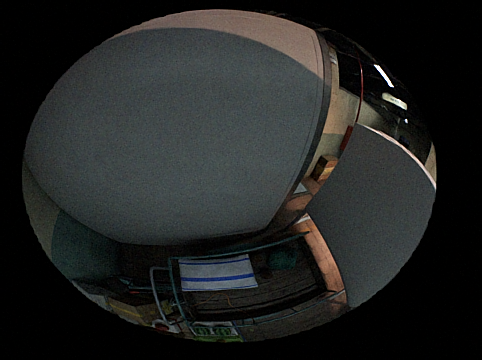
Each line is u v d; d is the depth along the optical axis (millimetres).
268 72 236
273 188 688
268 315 264
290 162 551
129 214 642
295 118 377
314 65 193
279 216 1758
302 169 607
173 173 469
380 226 286
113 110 223
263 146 454
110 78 130
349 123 1551
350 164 554
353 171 537
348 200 589
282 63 205
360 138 427
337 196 694
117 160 358
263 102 320
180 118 317
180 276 577
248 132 398
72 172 298
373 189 390
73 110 129
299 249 901
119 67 113
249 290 596
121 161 366
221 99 296
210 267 637
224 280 541
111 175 396
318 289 431
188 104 289
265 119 369
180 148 395
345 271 387
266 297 501
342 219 628
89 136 243
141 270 946
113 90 171
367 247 320
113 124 258
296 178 663
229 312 361
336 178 695
